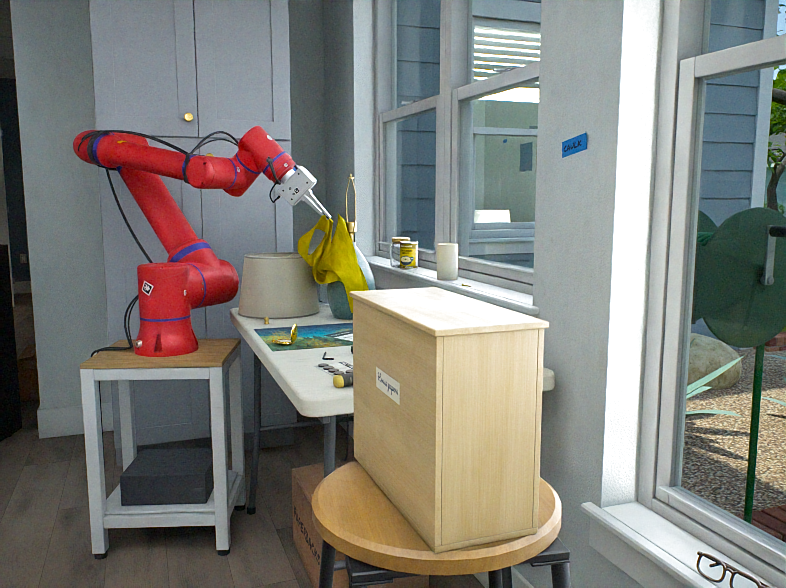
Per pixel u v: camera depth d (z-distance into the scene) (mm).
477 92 2139
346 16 3047
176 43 2674
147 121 2675
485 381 764
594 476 1503
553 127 1585
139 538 2295
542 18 1606
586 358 1510
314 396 1375
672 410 1410
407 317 805
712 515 1303
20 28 2999
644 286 1449
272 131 2847
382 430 921
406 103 2692
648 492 1482
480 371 760
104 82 2604
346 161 3156
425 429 778
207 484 2235
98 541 2152
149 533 2329
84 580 2045
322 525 852
